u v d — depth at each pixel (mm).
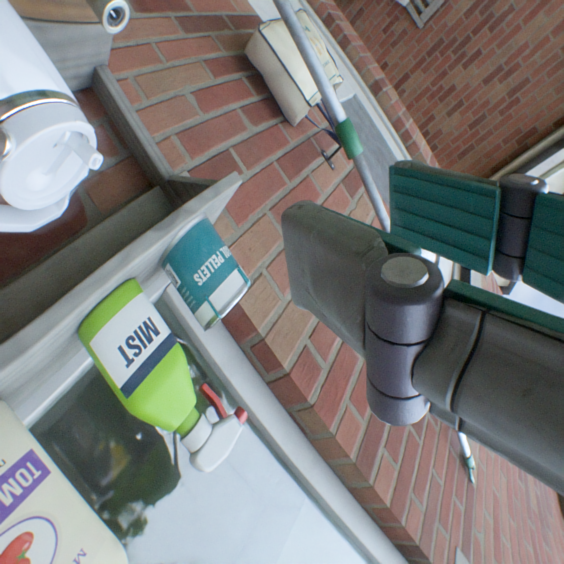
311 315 675
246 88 806
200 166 611
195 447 312
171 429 305
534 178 79
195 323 582
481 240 88
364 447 645
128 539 1384
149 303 325
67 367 410
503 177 85
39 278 331
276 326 604
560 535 1325
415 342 50
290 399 622
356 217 940
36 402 368
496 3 2241
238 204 645
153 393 291
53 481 217
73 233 407
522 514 1111
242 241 619
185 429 313
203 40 760
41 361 249
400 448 722
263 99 839
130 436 1583
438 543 699
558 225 70
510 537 974
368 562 693
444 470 821
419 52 2724
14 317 301
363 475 619
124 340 287
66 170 244
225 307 373
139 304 311
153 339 308
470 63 2532
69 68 416
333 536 729
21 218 235
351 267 66
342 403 647
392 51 2850
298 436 644
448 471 834
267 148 772
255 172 712
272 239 675
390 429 721
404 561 708
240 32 895
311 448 654
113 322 285
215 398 353
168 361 311
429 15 2489
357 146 659
